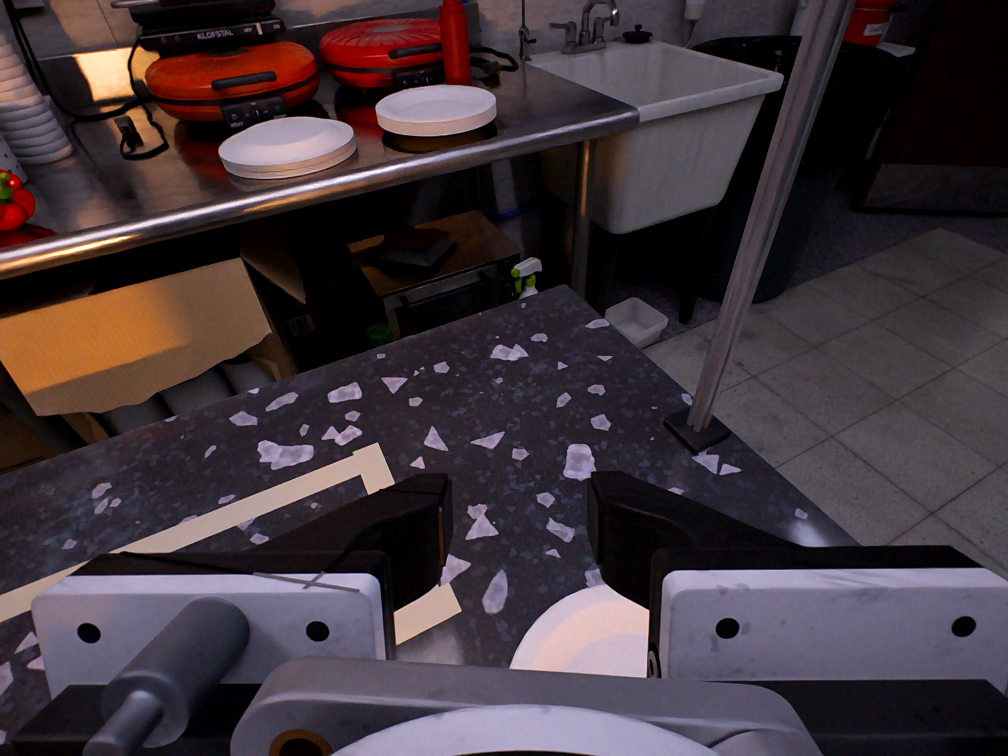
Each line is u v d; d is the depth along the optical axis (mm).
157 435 698
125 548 577
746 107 1374
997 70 2104
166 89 978
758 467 627
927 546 72
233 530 589
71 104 1178
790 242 1858
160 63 1022
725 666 65
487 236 1454
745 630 64
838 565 68
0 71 842
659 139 1304
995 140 2270
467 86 1053
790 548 72
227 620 62
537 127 981
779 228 1802
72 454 679
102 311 809
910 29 2424
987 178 2376
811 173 1663
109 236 743
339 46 1120
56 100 1113
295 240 1663
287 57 1041
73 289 819
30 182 871
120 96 1209
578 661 475
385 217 1759
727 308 535
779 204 453
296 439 684
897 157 2380
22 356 783
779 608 64
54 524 603
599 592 504
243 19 1069
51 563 567
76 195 825
